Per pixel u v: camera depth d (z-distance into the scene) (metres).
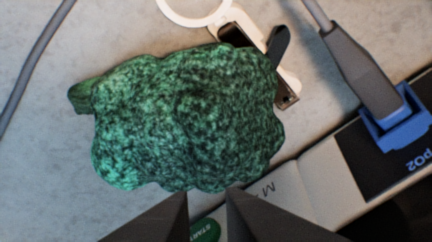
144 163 0.267
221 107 0.242
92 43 0.285
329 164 0.308
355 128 0.310
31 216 0.340
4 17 0.272
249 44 0.283
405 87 0.285
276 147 0.281
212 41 0.292
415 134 0.279
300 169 0.320
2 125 0.298
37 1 0.270
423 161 0.270
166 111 0.252
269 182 0.328
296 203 0.306
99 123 0.266
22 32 0.277
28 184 0.327
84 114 0.306
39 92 0.296
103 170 0.273
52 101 0.300
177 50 0.292
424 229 0.249
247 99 0.258
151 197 0.344
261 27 0.291
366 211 0.275
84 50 0.286
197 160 0.249
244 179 0.269
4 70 0.287
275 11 0.287
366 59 0.257
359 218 0.273
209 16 0.272
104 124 0.264
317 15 0.248
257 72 0.266
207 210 0.356
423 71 0.319
